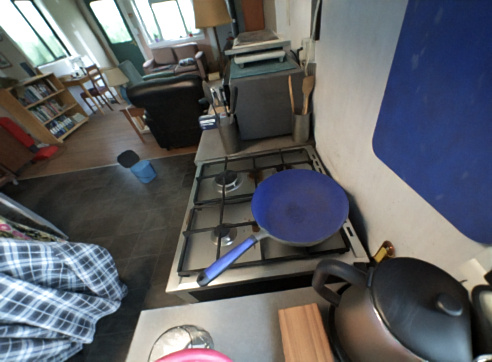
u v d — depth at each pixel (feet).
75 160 9.706
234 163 2.997
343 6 1.666
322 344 1.129
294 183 2.187
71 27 14.160
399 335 0.690
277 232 1.845
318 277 1.074
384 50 1.251
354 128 1.798
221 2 5.874
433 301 0.735
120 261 5.301
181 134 8.662
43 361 3.028
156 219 6.238
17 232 3.443
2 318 2.452
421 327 0.688
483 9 0.674
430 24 0.872
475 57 0.718
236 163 2.991
